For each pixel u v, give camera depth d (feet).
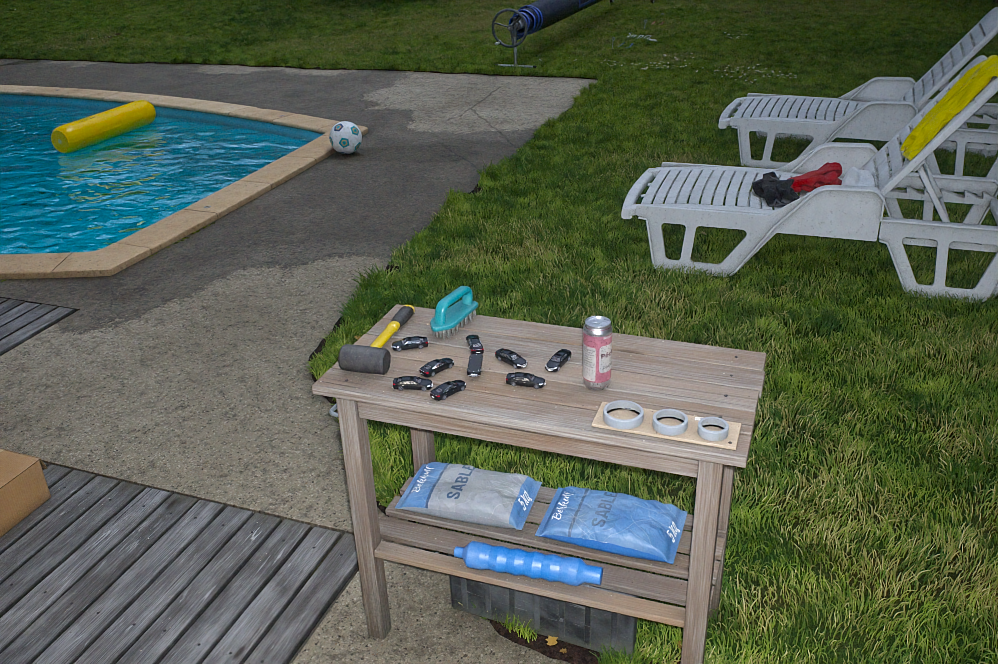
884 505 8.416
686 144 19.853
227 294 13.472
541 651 7.107
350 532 8.513
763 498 8.712
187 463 9.589
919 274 13.157
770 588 7.618
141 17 41.835
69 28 39.654
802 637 7.086
